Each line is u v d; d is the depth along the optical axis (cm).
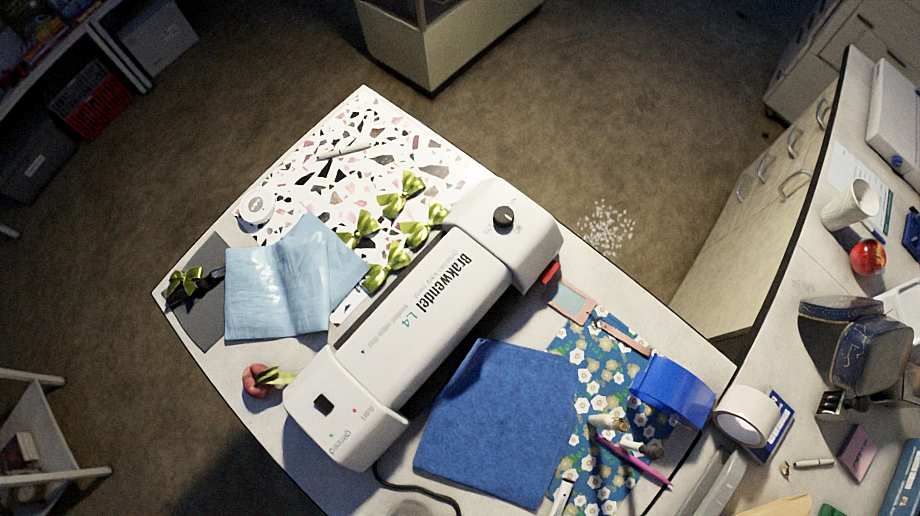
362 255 64.8
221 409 138.5
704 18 204.3
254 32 212.6
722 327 81.2
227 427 135.9
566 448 53.0
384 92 187.7
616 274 61.9
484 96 184.1
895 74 71.9
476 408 55.1
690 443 51.8
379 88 188.9
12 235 167.8
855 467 45.4
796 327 56.5
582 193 164.2
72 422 135.0
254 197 67.6
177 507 123.6
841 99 74.3
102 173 183.3
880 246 53.9
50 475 96.0
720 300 92.8
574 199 163.4
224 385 58.0
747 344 57.7
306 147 72.9
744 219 114.3
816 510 44.8
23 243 171.0
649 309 59.6
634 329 58.7
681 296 128.4
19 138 160.4
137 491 125.2
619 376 56.2
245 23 217.0
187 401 139.6
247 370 56.3
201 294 63.6
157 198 174.3
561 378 56.2
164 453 131.6
